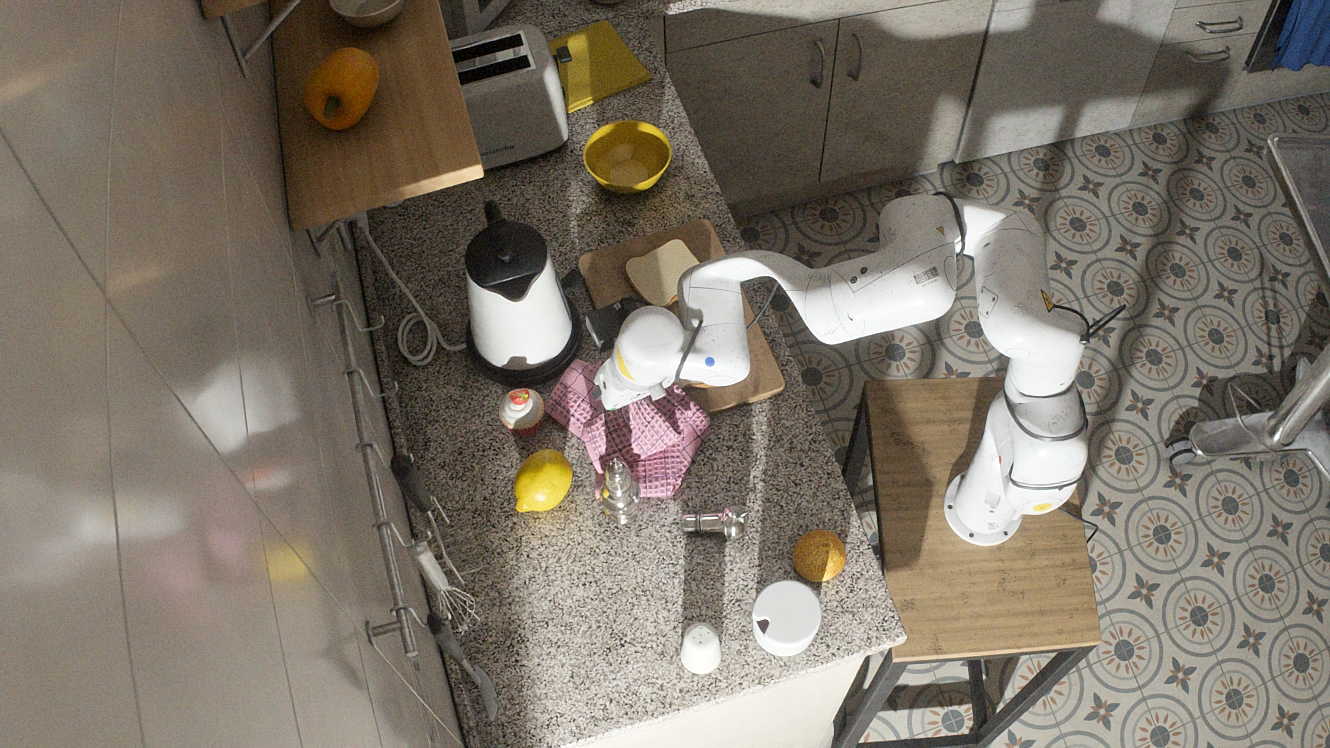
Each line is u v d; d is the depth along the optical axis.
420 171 1.192
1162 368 2.785
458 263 1.844
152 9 0.712
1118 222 3.015
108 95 0.574
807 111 2.617
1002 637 1.597
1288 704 2.338
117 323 0.522
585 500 1.641
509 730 1.477
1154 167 3.119
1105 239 2.985
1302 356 2.686
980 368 2.787
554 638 1.541
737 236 1.864
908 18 2.433
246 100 1.056
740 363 1.306
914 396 1.791
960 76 2.664
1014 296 1.171
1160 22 2.668
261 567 0.694
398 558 1.356
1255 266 2.950
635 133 1.919
